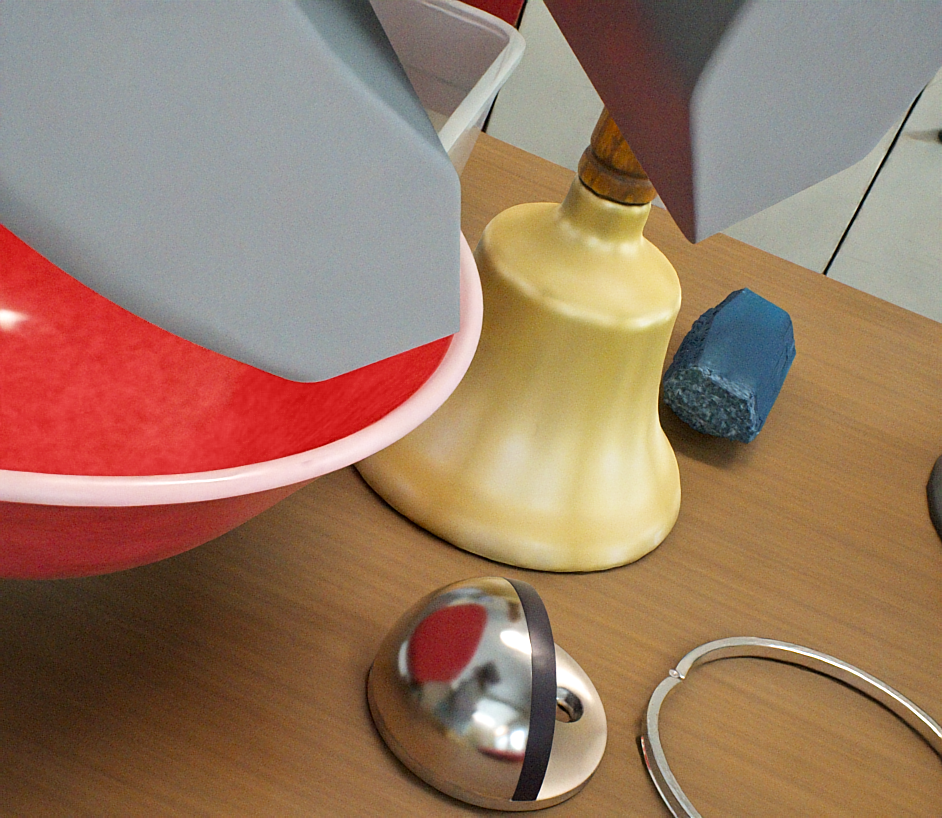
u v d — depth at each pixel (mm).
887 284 1538
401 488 302
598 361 292
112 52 64
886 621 323
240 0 64
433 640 249
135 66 65
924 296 1532
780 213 1535
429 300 100
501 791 246
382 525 299
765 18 83
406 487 302
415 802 245
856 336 430
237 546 281
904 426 395
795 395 392
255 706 251
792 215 1532
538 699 244
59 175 70
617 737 271
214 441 272
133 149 70
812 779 277
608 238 291
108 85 66
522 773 244
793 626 312
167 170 73
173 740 241
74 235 75
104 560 221
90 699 243
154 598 264
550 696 245
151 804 230
